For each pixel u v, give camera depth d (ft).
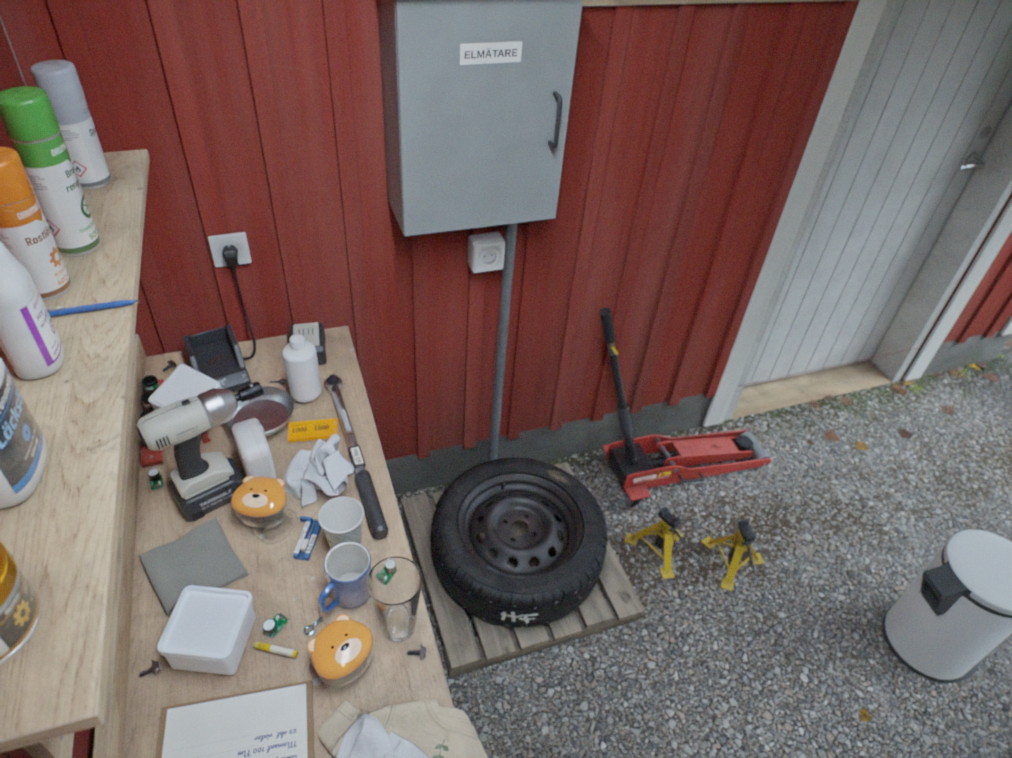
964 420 9.754
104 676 1.947
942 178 8.446
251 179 5.189
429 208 5.134
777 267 7.691
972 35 7.154
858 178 7.975
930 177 8.363
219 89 4.714
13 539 2.218
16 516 2.283
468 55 4.492
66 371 2.811
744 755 6.230
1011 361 10.847
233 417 5.001
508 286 6.520
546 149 5.130
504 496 7.551
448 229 5.306
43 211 3.263
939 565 6.421
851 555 7.926
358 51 4.846
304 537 4.298
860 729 6.459
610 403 8.381
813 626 7.229
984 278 9.270
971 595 6.074
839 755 6.274
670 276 7.237
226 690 3.611
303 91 4.901
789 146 6.675
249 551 4.241
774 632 7.153
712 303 7.799
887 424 9.599
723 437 8.814
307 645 3.576
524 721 6.344
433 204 5.123
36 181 3.152
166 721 3.463
